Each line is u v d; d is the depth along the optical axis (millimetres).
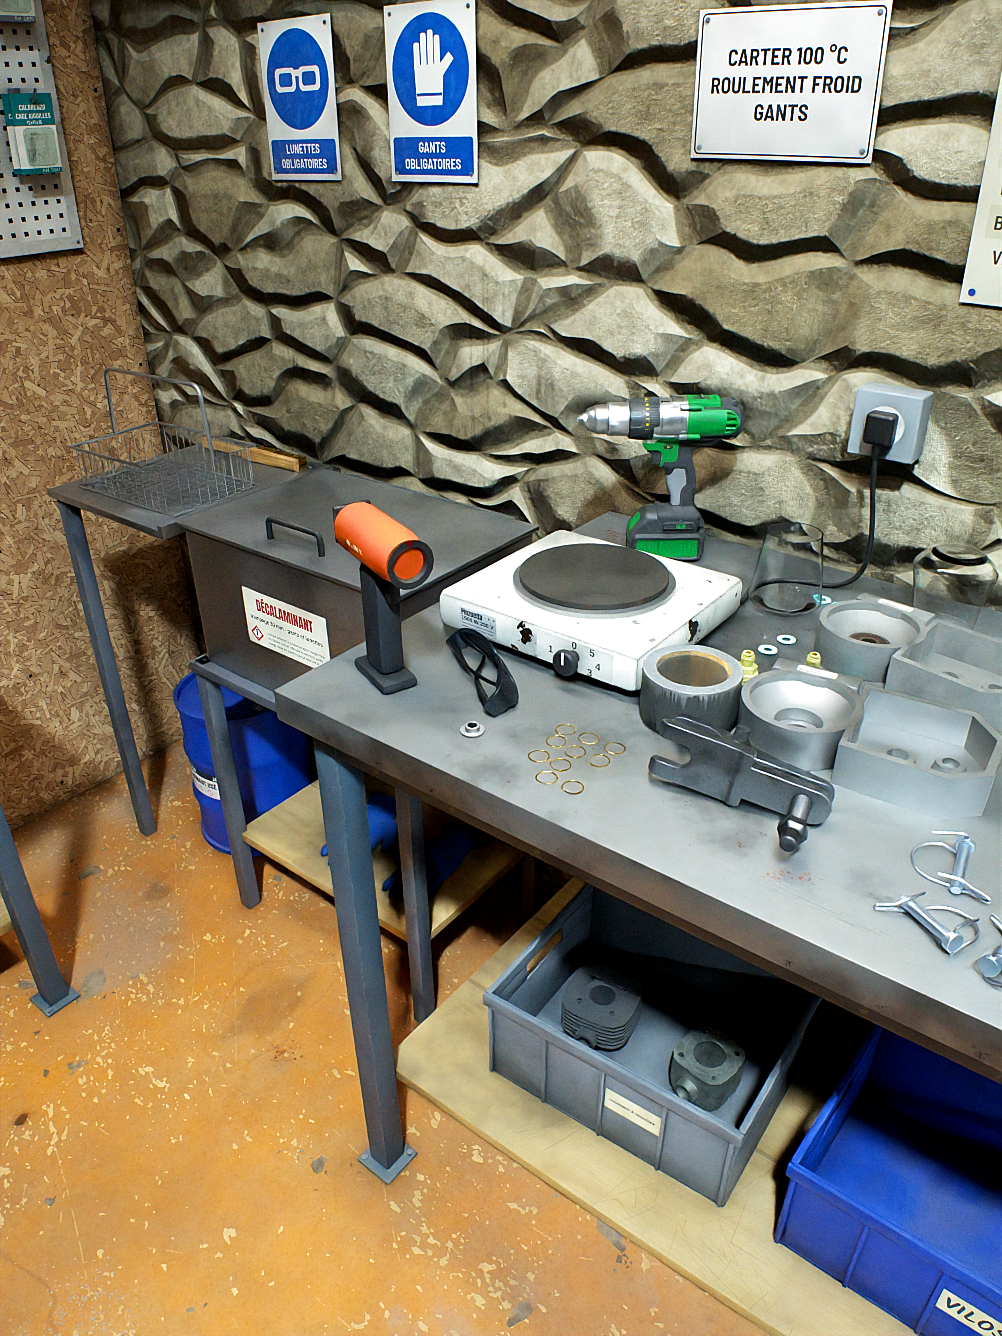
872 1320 1106
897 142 1068
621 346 1401
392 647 1033
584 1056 1266
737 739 883
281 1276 1350
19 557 2050
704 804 871
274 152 1655
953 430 1162
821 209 1151
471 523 1566
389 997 1807
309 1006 1788
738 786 853
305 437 1923
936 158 1050
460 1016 1522
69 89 1819
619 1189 1264
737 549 1388
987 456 1149
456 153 1430
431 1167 1502
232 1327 1286
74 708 2278
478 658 1111
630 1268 1359
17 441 1967
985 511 1177
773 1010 1426
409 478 1787
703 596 1113
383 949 1914
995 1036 651
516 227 1427
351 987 1298
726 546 1398
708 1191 1241
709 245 1257
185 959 1889
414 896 1582
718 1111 1360
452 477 1718
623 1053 1451
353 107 1518
